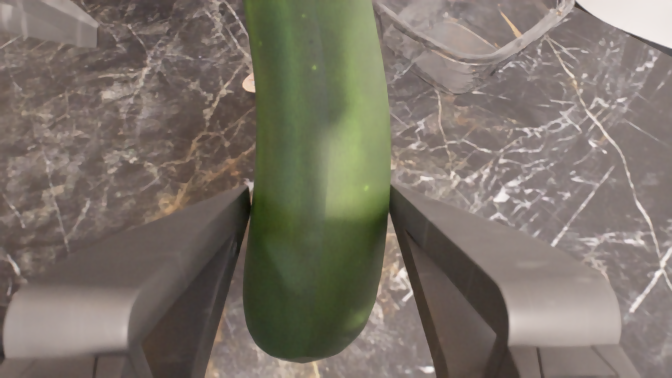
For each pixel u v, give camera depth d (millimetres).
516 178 379
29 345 69
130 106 432
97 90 444
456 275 93
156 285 79
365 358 305
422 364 303
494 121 412
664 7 435
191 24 494
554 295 73
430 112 419
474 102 425
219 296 117
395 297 327
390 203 146
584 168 383
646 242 346
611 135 400
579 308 73
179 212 112
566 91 429
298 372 302
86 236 359
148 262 83
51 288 72
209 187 381
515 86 434
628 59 450
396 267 339
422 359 304
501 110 419
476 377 102
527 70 445
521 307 72
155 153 401
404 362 304
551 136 401
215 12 504
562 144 396
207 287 116
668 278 330
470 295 86
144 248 89
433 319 111
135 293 72
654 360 301
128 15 504
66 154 403
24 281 340
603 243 346
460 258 90
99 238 358
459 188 375
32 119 426
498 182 377
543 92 429
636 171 380
